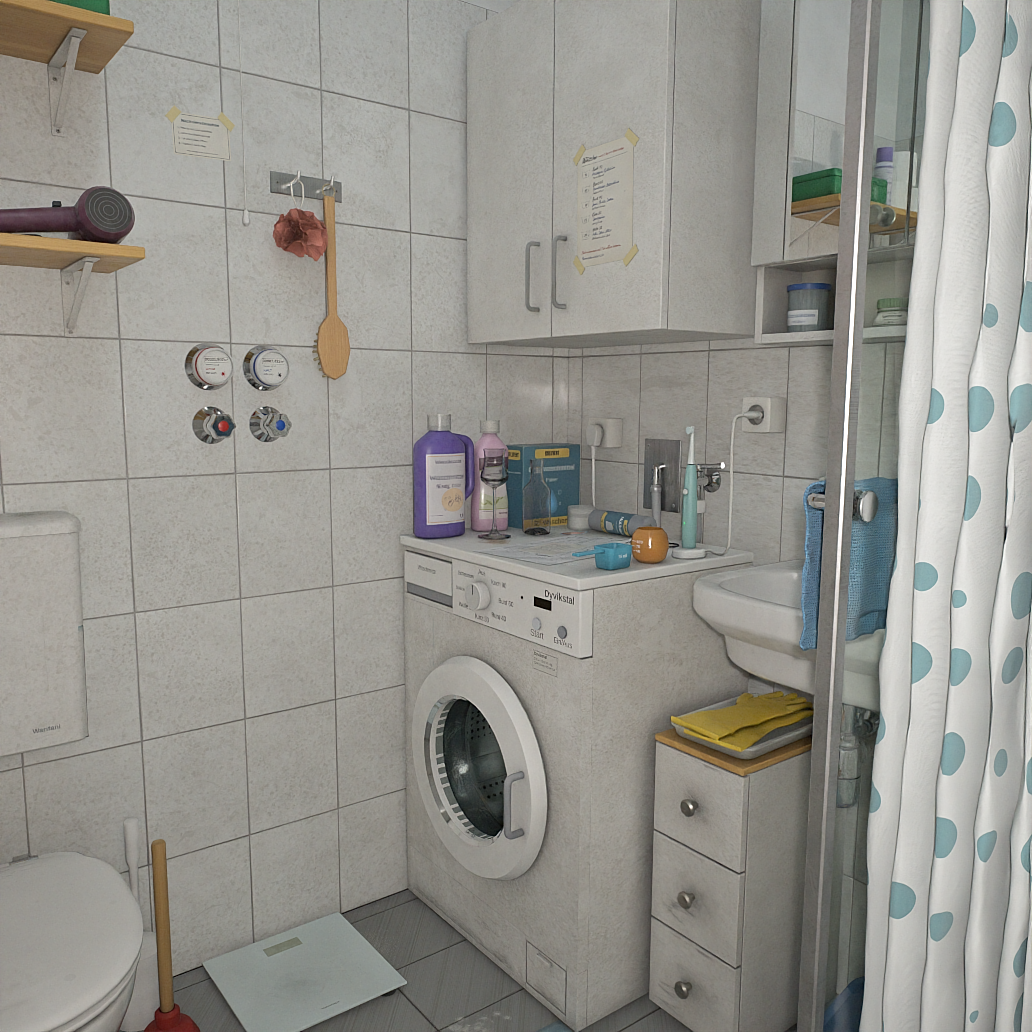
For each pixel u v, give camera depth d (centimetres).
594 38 161.9
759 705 165.1
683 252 156.1
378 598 197.6
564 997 163.6
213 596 175.1
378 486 194.5
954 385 72.0
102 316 157.5
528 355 215.4
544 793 161.3
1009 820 73.6
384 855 206.2
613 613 155.3
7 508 151.9
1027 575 70.6
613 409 211.7
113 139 155.4
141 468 164.3
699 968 158.0
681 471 196.2
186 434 168.5
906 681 79.0
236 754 181.7
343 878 200.2
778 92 152.6
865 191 71.9
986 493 71.0
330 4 176.0
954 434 72.5
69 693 148.2
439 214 196.1
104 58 145.3
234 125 167.4
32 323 151.0
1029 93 64.5
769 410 170.0
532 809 161.0
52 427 154.6
